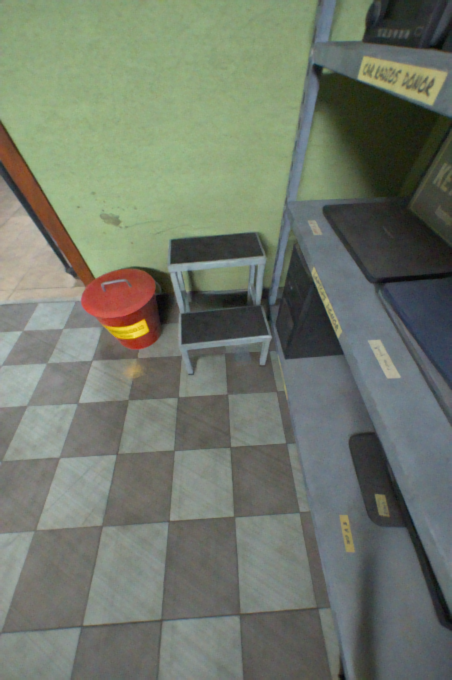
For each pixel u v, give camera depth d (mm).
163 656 568
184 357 900
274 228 979
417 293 436
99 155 749
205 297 1256
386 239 582
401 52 326
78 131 700
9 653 574
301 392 878
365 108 694
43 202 840
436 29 340
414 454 316
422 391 369
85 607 618
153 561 668
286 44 590
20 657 570
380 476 703
